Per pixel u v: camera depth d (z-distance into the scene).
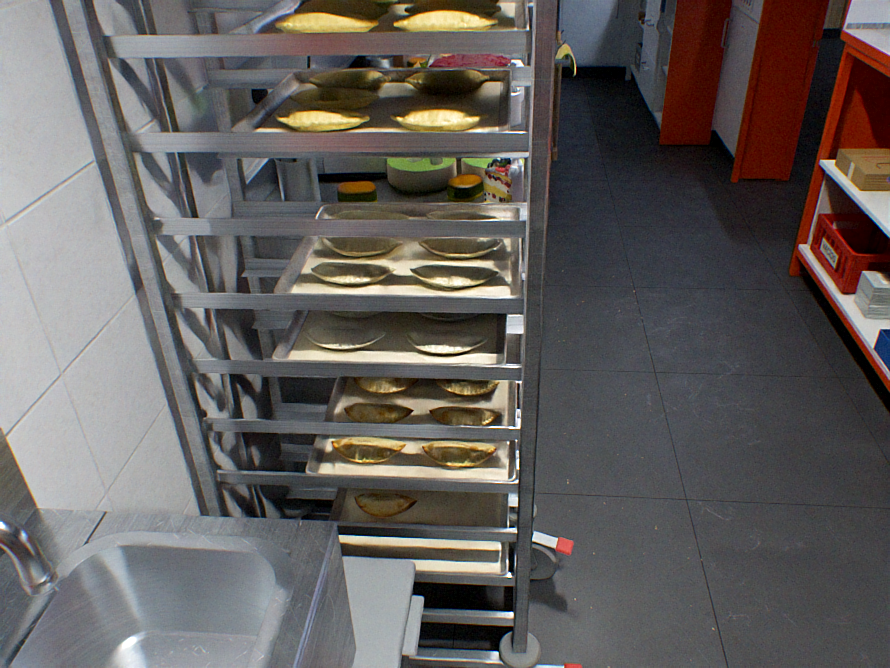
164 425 1.178
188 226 0.994
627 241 3.391
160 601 0.831
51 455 0.892
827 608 1.724
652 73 4.636
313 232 0.984
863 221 2.846
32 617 0.719
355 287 1.091
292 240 1.481
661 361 2.581
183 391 1.118
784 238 3.374
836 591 1.763
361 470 1.262
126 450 1.064
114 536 0.804
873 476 2.082
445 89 1.109
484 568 1.366
